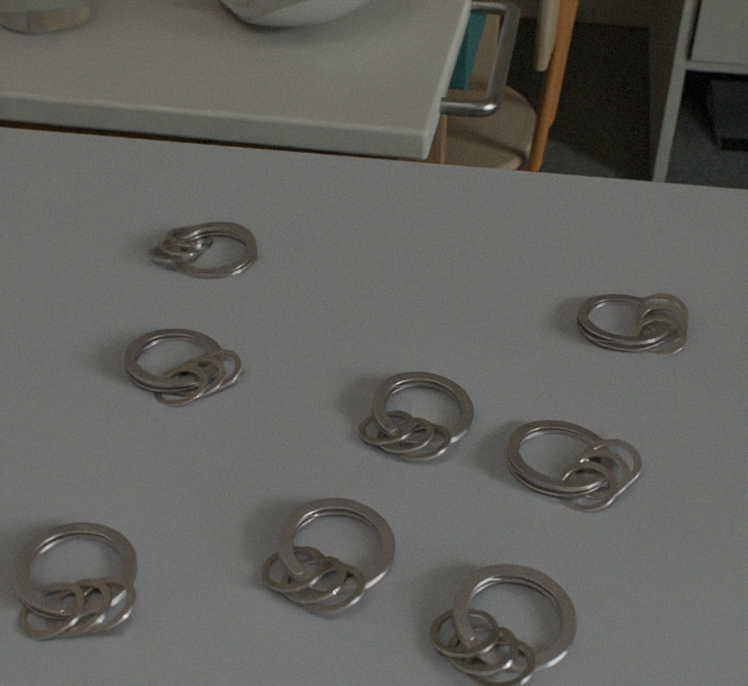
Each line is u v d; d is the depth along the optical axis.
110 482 0.355
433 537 0.339
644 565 0.331
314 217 0.479
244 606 0.318
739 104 2.336
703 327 0.422
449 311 0.428
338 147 0.730
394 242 0.465
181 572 0.327
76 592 0.316
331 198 0.491
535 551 0.335
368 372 0.399
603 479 0.355
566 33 1.180
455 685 0.298
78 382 0.393
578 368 0.402
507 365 0.403
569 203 0.491
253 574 0.327
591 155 2.165
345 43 0.818
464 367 0.402
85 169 0.508
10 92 0.750
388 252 0.459
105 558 0.331
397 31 0.836
